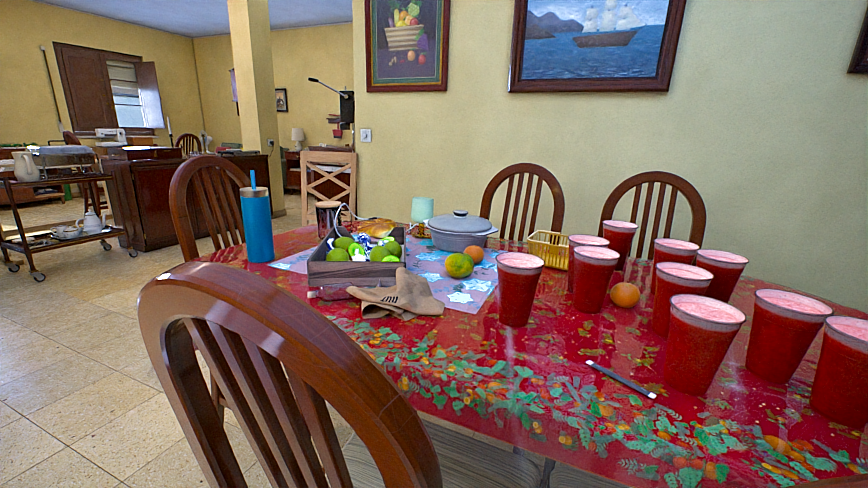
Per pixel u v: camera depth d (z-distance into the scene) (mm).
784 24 1464
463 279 980
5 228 3886
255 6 4051
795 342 564
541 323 767
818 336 751
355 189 2548
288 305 237
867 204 1489
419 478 246
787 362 579
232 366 304
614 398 551
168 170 3358
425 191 2386
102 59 5662
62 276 2743
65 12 5150
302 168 2543
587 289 796
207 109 7143
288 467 372
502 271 715
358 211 2669
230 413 1501
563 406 531
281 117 6489
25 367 1716
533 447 541
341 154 2520
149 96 6175
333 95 5963
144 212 3219
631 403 542
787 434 489
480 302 850
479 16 1970
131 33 5927
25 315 2174
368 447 251
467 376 589
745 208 1675
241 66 4205
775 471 432
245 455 1311
